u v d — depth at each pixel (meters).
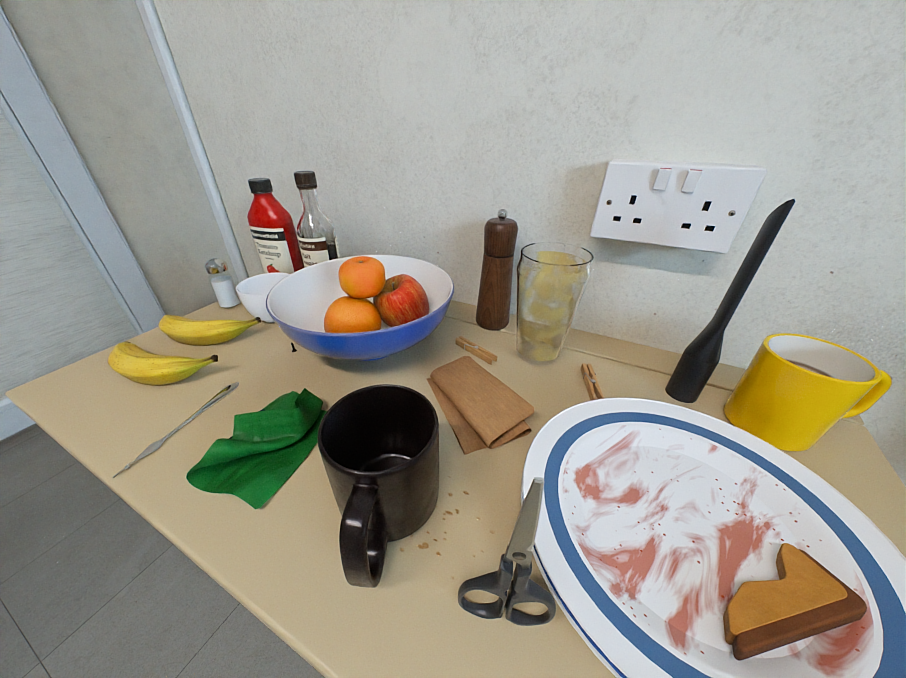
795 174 0.347
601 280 0.490
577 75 0.389
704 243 0.380
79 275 1.394
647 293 0.470
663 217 0.386
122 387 0.434
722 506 0.281
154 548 0.978
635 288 0.474
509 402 0.372
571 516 0.265
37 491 1.130
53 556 0.962
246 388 0.431
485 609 0.231
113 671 0.761
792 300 0.399
